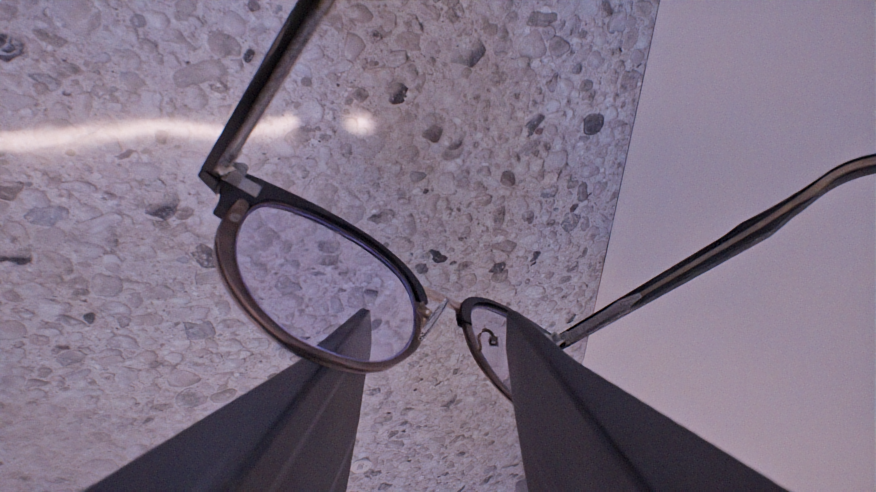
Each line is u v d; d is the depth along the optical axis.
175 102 0.191
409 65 0.219
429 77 0.226
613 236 0.331
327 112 0.216
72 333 0.222
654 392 0.308
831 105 0.172
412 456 0.381
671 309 0.279
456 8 0.214
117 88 0.181
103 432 0.257
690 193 0.250
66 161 0.186
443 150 0.249
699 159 0.240
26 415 0.235
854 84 0.164
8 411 0.230
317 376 0.055
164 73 0.184
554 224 0.309
